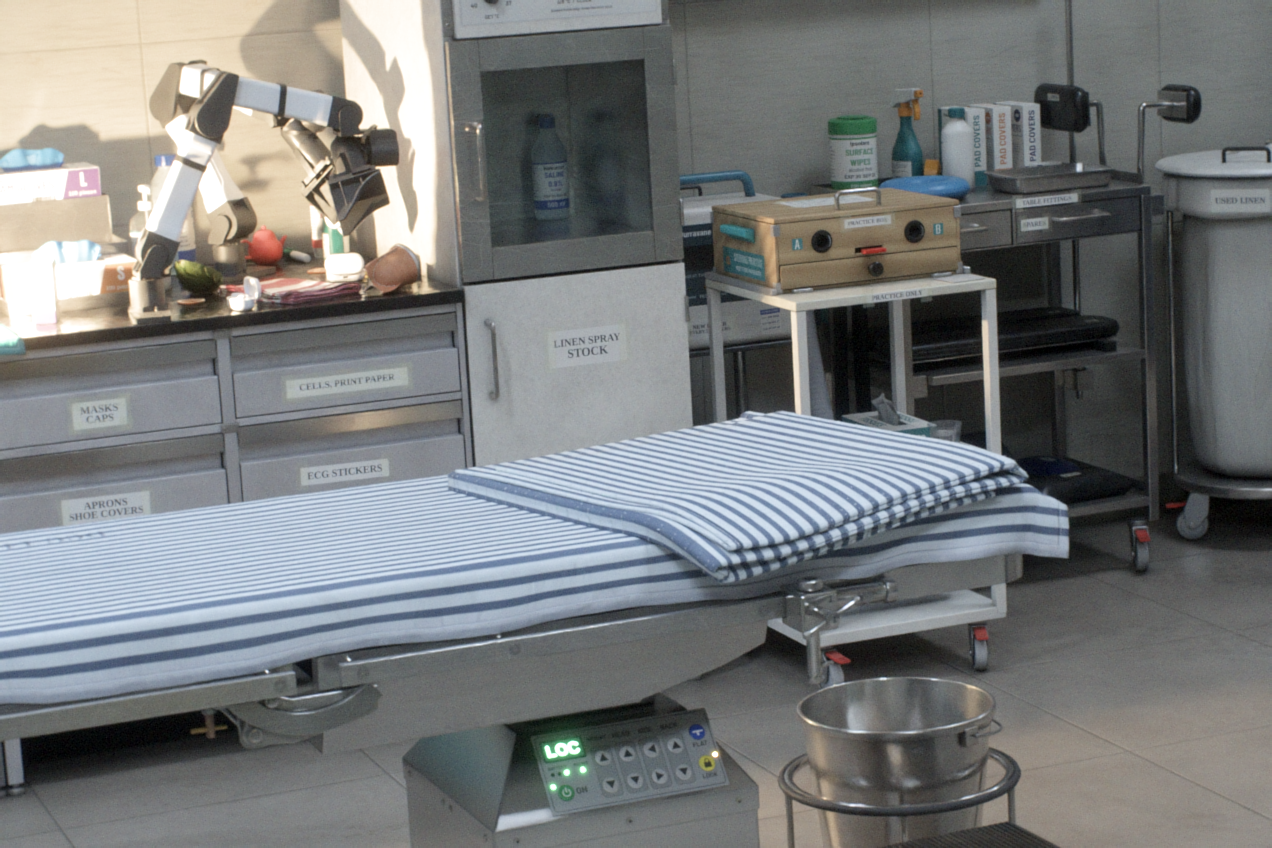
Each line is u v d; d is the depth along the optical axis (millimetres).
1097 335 6593
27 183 5848
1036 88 6733
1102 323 6598
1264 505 7252
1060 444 7000
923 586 3644
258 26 6197
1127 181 6605
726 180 6328
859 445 3825
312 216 6185
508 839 3580
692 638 3542
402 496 3823
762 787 5280
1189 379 6875
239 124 6213
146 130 6140
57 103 6063
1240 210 6614
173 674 3298
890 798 4409
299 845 5102
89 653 3257
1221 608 6319
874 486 3583
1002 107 6664
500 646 3400
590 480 3706
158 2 6111
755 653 6165
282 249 6146
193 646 3300
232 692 3287
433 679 3424
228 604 3319
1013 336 6513
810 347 6398
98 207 5900
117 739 5797
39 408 5377
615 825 3632
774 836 5014
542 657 3469
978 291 6936
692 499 3544
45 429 5387
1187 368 6876
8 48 6010
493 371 5662
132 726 5881
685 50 6568
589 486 3665
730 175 6325
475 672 3442
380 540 3578
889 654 6102
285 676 3307
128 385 5445
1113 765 5296
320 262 6135
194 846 5128
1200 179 6662
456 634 3417
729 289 5928
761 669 6042
